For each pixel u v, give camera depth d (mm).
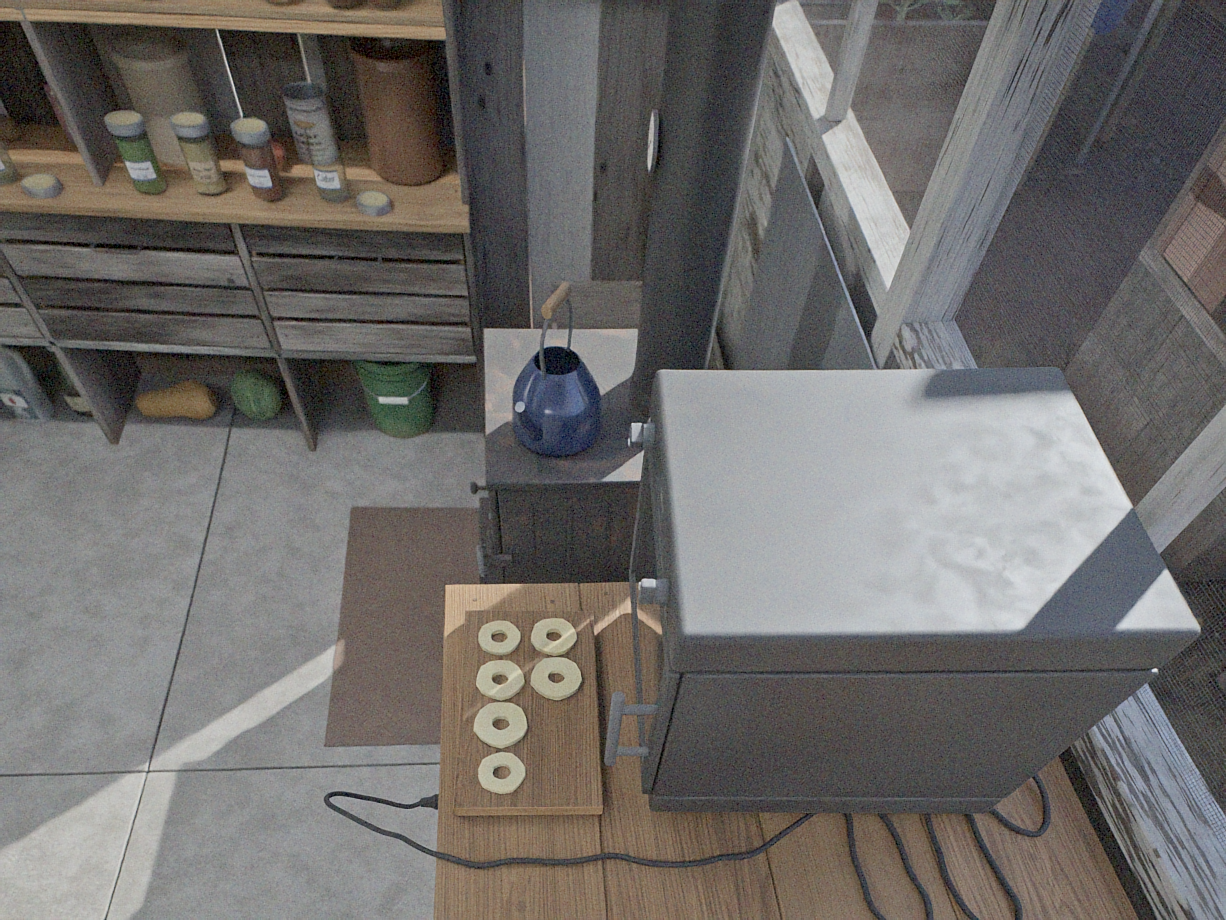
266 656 1982
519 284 2393
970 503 615
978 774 723
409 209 1899
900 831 802
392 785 1798
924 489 622
